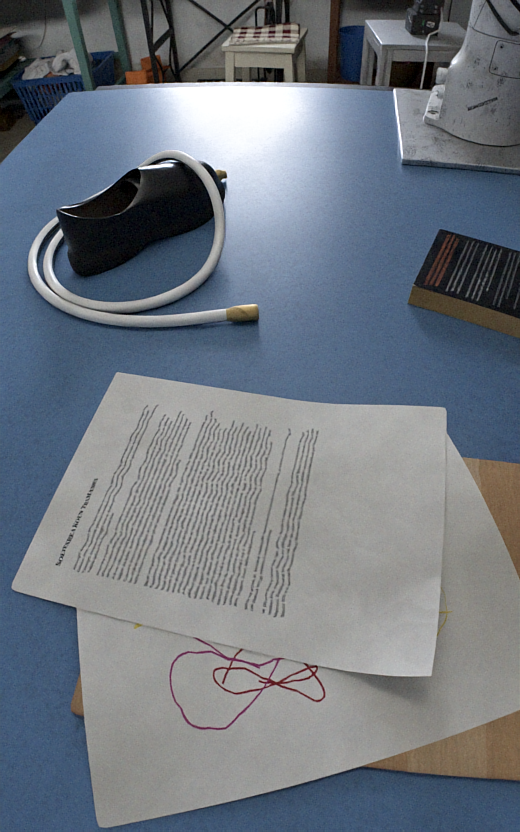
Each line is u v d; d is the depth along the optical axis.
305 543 0.347
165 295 0.495
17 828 0.257
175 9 2.257
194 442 0.402
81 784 0.272
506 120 0.639
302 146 0.689
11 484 0.390
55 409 0.432
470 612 0.310
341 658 0.303
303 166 0.655
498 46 0.570
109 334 0.483
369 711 0.287
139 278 0.530
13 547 0.359
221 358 0.459
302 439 0.399
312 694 0.294
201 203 0.562
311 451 0.389
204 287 0.517
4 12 2.296
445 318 0.478
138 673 0.305
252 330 0.478
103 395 0.439
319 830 0.256
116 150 0.708
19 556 0.355
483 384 0.430
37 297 0.520
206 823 0.260
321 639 0.312
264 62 1.773
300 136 0.708
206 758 0.277
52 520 0.370
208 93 0.821
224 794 0.266
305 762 0.273
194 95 0.818
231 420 0.416
